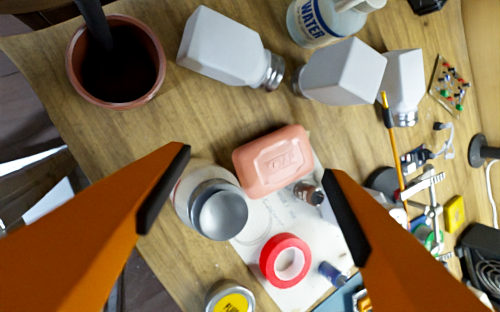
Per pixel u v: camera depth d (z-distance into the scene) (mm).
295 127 302
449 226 469
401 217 281
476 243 470
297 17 282
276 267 342
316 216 357
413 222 429
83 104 240
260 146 285
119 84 244
